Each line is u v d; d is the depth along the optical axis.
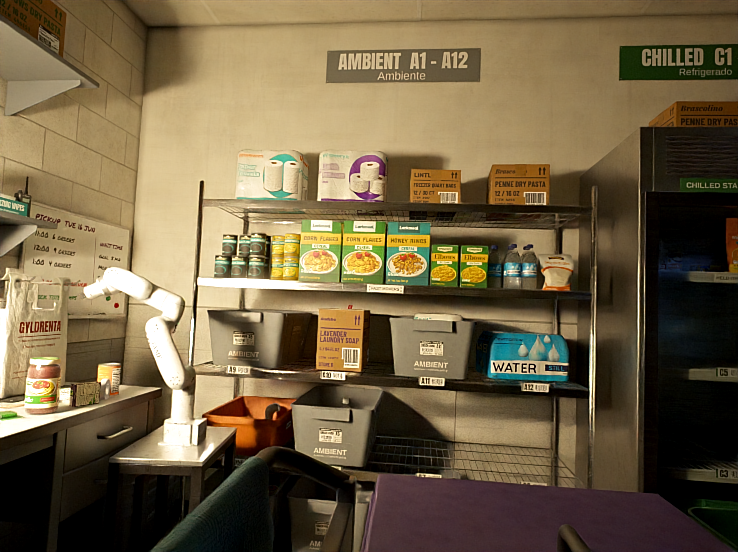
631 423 1.911
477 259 2.200
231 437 1.993
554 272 2.166
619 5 2.658
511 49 2.813
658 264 1.851
